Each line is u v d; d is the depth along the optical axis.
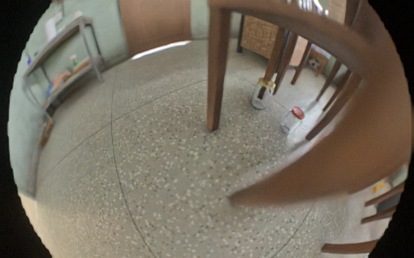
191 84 0.685
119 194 0.291
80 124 0.470
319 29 0.054
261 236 0.236
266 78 0.486
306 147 0.061
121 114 0.524
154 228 0.244
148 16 0.857
